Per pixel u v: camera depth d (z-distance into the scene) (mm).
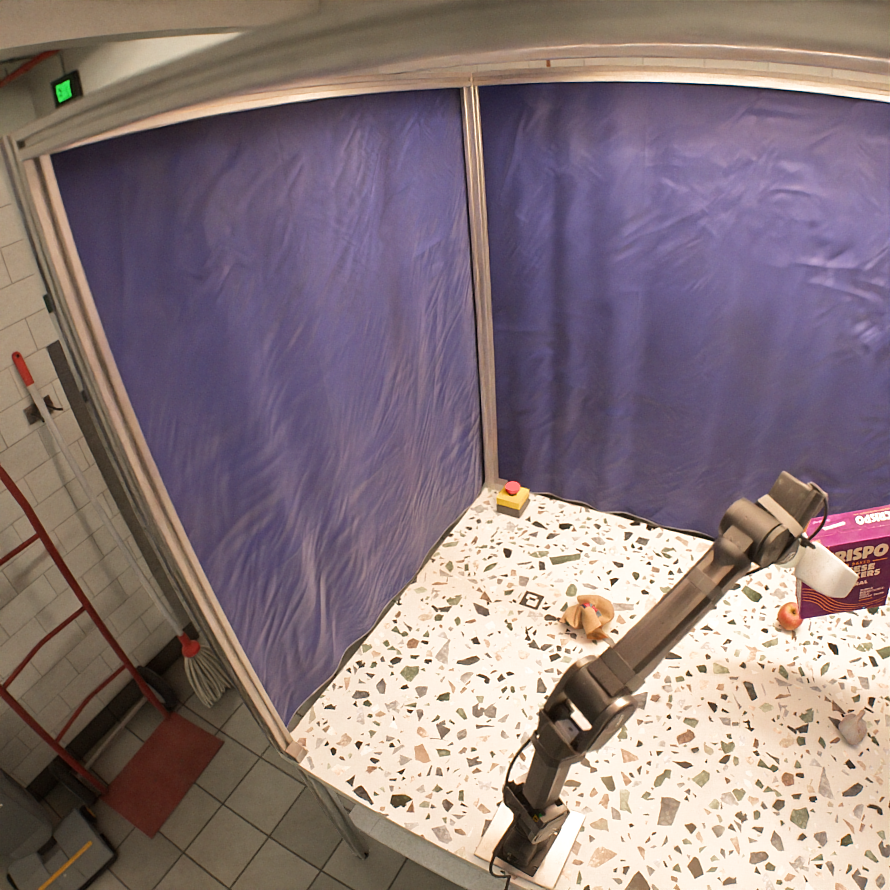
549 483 1570
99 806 1518
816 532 656
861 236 855
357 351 1001
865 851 694
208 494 776
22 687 1444
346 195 875
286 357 854
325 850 1425
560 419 1433
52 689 1545
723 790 849
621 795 877
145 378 640
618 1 169
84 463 1564
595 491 1486
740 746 912
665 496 1380
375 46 217
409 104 951
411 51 211
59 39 1145
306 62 237
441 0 193
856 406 1005
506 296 1325
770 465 1187
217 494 792
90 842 1343
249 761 1677
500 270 1296
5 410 1306
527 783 711
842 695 951
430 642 1208
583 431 1419
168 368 671
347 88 753
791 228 912
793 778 837
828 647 1050
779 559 663
